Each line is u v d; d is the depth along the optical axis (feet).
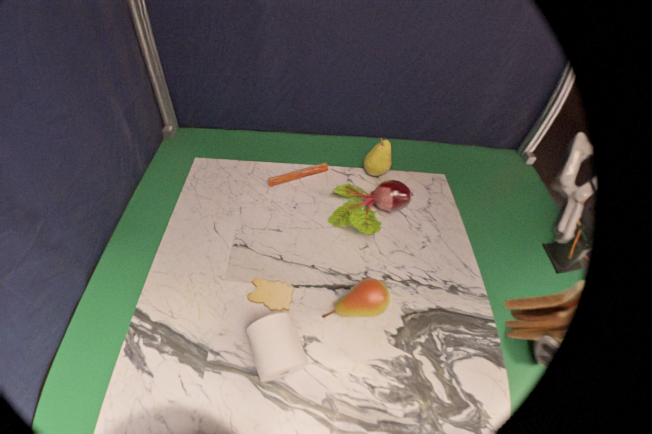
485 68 2.128
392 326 1.631
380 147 2.241
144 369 1.503
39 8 1.260
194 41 2.296
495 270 1.834
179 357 1.549
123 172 2.243
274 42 2.238
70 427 1.284
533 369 1.378
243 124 2.883
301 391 1.428
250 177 2.462
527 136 2.490
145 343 1.597
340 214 2.149
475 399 1.330
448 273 1.834
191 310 1.727
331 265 1.906
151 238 2.084
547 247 1.902
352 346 1.569
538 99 2.226
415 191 2.317
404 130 2.693
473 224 2.094
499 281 1.780
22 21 1.168
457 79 2.248
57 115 1.498
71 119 1.616
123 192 2.263
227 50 2.334
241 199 2.301
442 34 2.001
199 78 2.548
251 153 2.680
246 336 1.623
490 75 2.162
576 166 0.717
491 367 1.429
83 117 1.728
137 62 2.268
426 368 1.466
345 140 2.776
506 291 1.729
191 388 1.444
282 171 2.502
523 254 1.900
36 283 1.432
